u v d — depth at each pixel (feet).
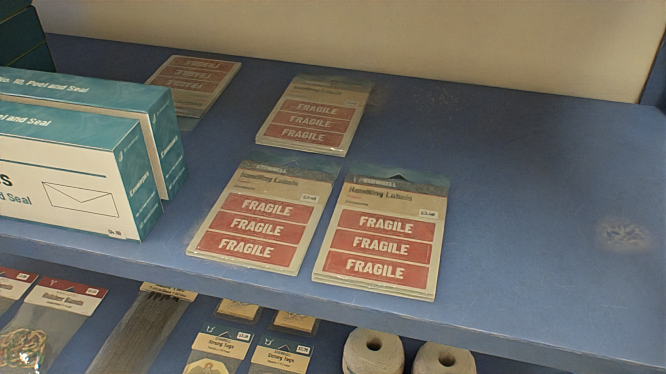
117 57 2.790
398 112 2.399
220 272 1.715
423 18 2.474
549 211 1.920
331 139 2.191
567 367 1.555
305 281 1.687
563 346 1.512
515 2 2.335
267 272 1.714
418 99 2.479
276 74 2.654
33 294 3.155
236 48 2.808
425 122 2.340
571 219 1.890
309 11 2.588
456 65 2.571
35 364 2.767
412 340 2.924
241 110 2.414
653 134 2.268
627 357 1.485
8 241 1.869
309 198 1.950
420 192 1.948
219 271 1.718
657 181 2.041
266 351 2.869
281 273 1.711
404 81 2.600
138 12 2.821
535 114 2.384
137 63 2.741
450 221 1.884
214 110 2.415
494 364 2.815
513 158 2.149
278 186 2.000
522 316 1.587
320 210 1.903
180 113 2.366
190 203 1.957
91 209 1.758
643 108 2.417
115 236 1.815
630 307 1.610
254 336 2.946
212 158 2.154
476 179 2.053
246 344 2.901
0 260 3.361
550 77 2.495
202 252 1.756
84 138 1.616
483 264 1.737
